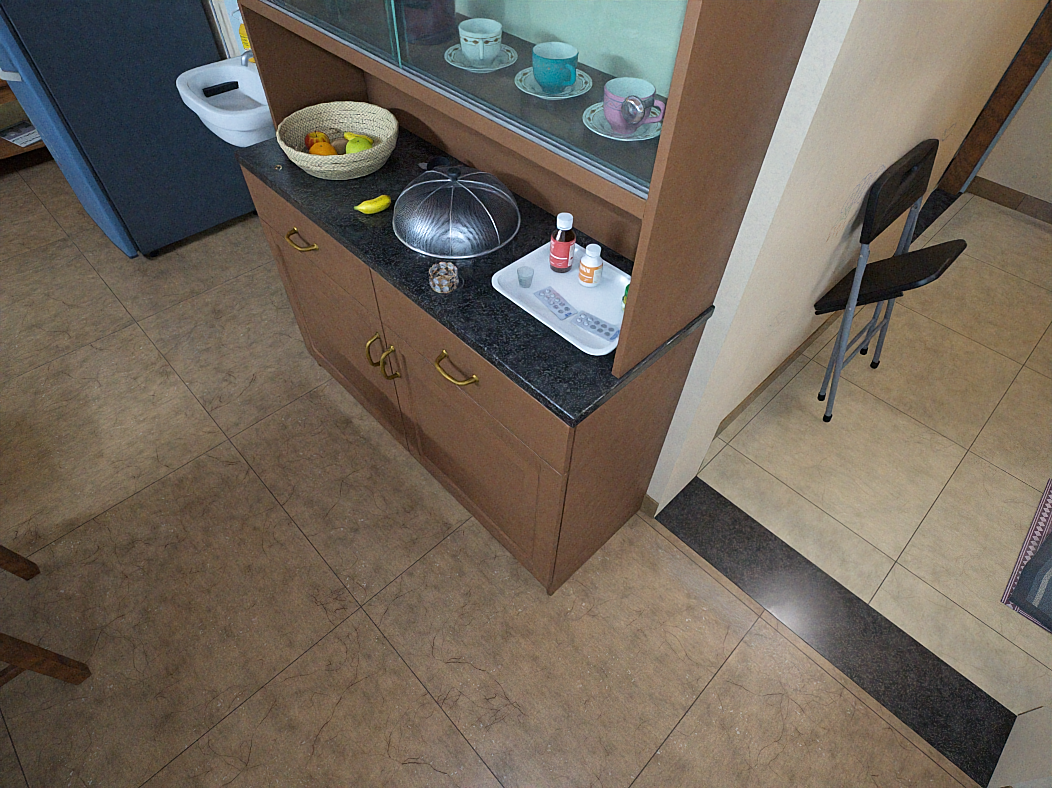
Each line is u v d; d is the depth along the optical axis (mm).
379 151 1479
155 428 2051
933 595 1724
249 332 2369
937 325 2488
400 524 1834
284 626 1625
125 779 1389
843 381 2268
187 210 2629
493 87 1060
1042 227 2986
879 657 1605
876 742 1474
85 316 2409
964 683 1567
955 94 1722
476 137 1495
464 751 1442
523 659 1583
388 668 1561
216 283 2561
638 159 903
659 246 896
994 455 2056
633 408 1254
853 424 2131
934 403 2205
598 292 1247
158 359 2263
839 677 1571
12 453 1972
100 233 2777
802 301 1846
